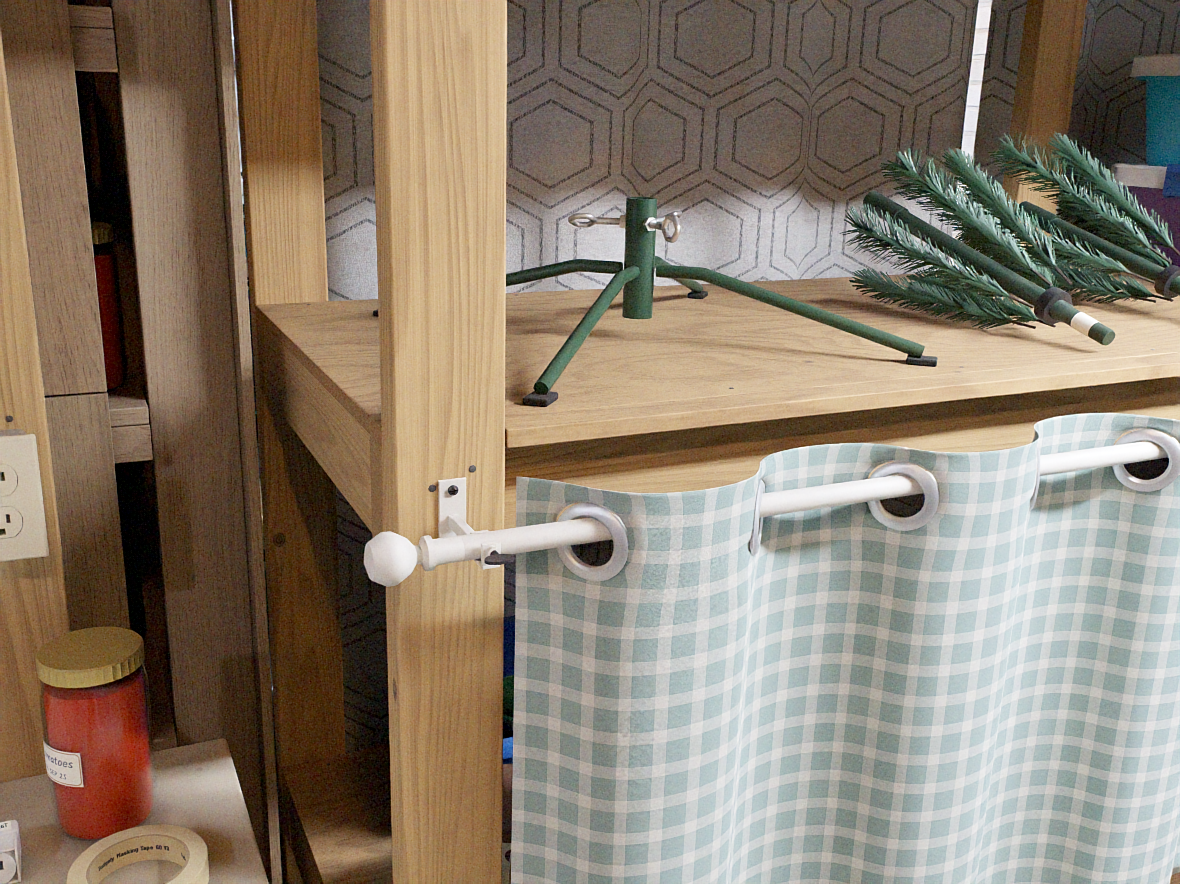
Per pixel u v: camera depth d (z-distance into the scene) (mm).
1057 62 1799
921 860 1078
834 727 1058
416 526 876
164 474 1214
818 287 1629
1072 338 1309
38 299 1084
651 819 921
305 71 1329
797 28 1676
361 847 1396
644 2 1608
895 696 1030
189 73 1120
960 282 1322
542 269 1250
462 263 834
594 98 1570
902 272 1884
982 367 1149
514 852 958
